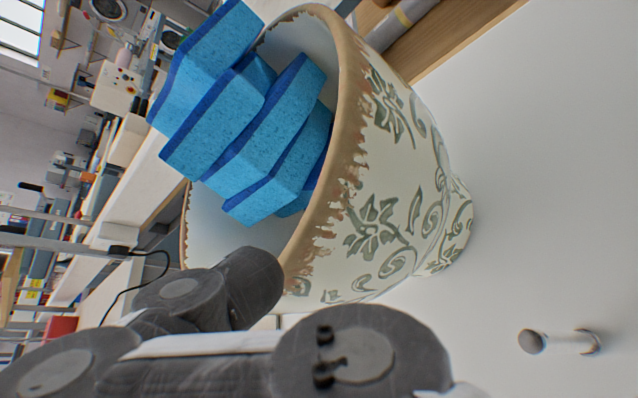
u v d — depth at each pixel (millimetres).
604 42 244
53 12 5148
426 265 277
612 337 199
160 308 82
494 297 256
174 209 1578
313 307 190
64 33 5333
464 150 309
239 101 176
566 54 262
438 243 263
